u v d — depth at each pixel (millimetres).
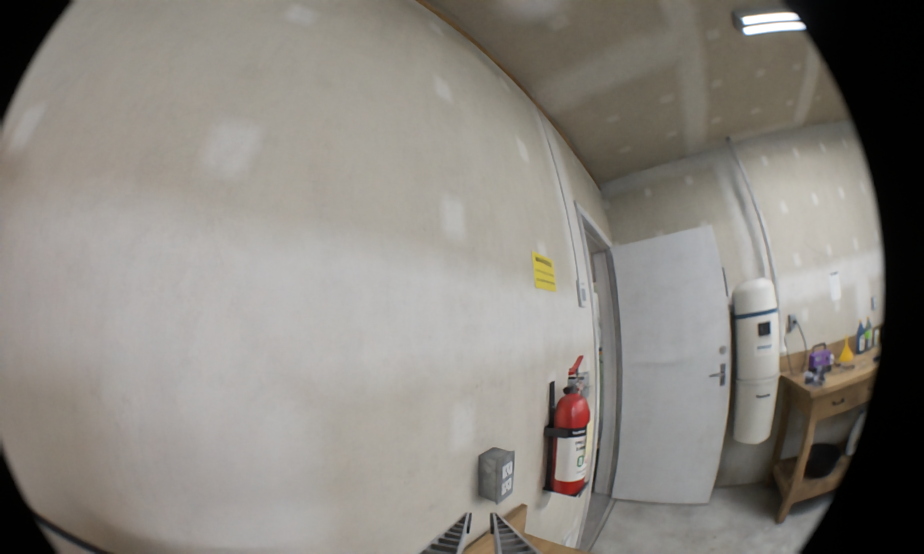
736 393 852
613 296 1698
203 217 228
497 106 793
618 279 1643
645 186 1668
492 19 736
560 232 932
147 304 176
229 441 208
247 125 267
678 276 1294
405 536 316
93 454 85
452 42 705
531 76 1033
